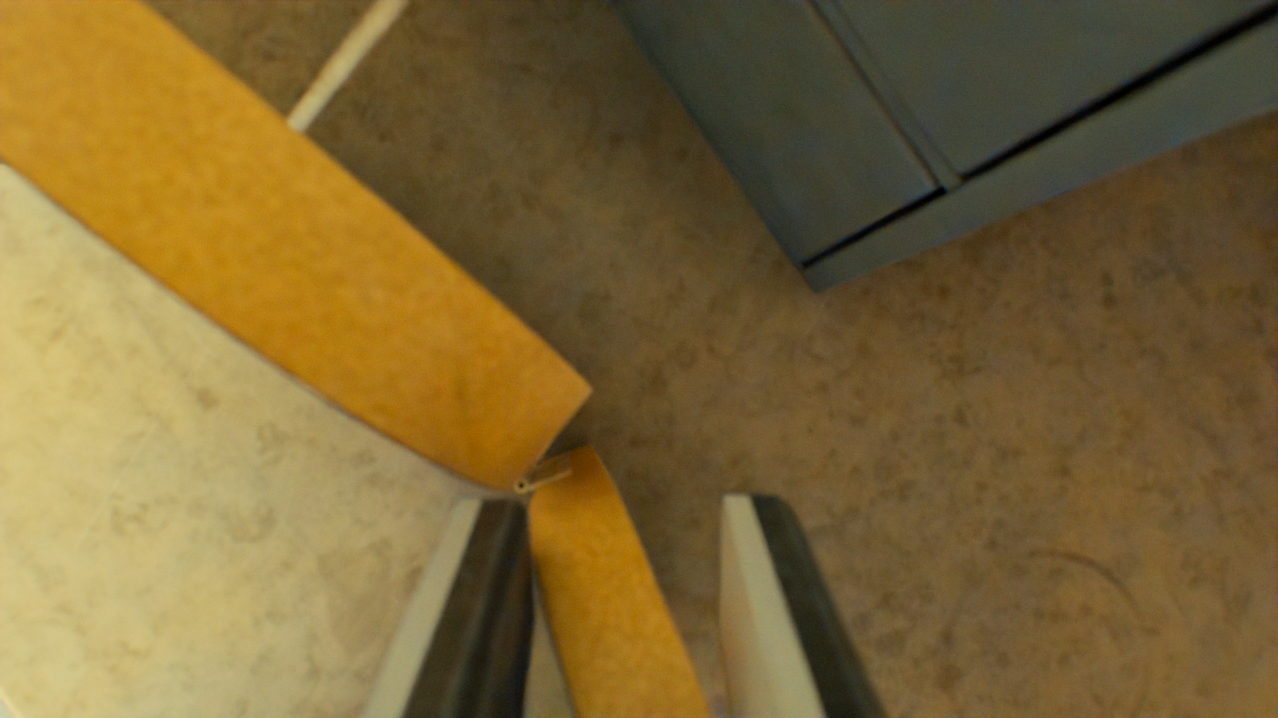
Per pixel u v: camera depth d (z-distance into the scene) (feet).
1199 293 0.836
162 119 0.274
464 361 0.329
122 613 0.738
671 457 0.785
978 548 0.809
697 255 0.792
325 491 0.756
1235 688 0.828
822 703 0.234
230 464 0.749
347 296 0.296
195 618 0.743
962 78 0.409
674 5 0.651
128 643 0.737
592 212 0.784
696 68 0.692
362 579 0.756
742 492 0.790
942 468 0.808
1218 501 0.832
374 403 0.313
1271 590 0.834
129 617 0.738
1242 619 0.831
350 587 0.755
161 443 0.744
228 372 0.751
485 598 0.286
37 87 0.274
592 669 0.326
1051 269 0.823
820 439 0.798
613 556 0.364
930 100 0.442
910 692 0.799
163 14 0.754
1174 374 0.832
